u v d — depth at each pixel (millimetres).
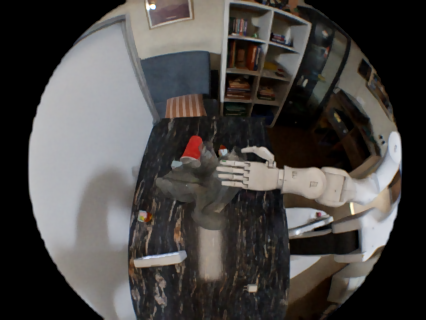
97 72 208
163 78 1151
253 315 261
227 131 648
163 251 391
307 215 784
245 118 698
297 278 821
